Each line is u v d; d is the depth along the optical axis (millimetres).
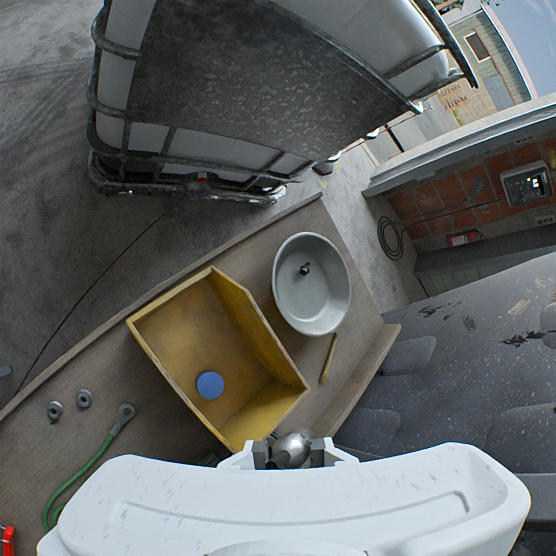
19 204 578
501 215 1776
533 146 1215
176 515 65
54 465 126
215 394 237
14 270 563
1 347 485
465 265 2034
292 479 94
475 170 1646
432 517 60
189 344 251
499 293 391
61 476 127
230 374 275
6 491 73
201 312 265
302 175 1157
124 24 252
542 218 1482
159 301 211
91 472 151
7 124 479
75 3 533
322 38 381
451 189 1891
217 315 277
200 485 85
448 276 2256
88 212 797
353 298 436
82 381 172
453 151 1476
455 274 2191
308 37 377
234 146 810
